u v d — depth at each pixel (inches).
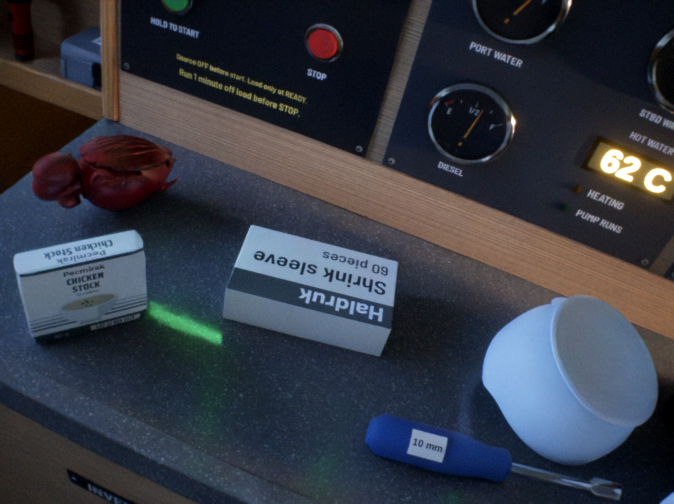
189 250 19.61
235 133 22.37
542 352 15.91
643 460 17.34
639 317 21.61
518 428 16.16
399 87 19.18
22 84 37.16
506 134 18.52
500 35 16.76
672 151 17.32
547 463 16.60
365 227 22.47
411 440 14.97
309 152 21.86
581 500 15.91
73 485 18.44
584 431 15.28
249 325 17.93
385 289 18.32
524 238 21.18
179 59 20.95
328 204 22.98
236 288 17.02
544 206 20.00
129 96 22.85
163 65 21.32
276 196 22.65
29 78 36.64
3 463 19.85
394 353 18.39
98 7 38.74
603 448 15.69
